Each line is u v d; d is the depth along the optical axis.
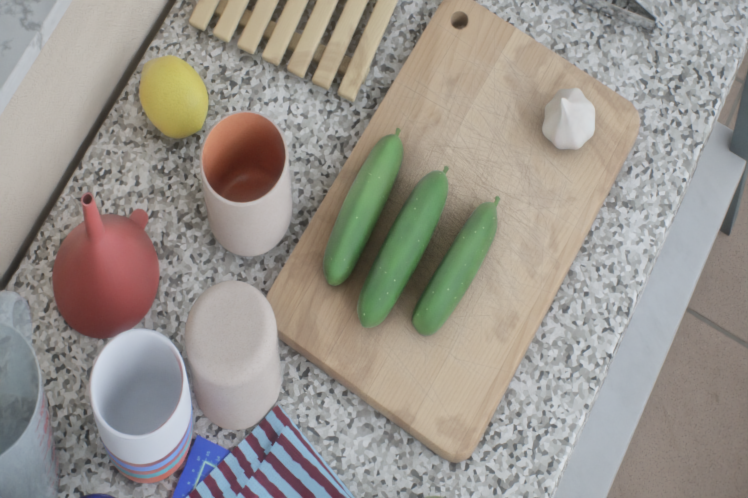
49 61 1.540
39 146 1.579
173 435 1.441
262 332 1.471
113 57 1.656
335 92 1.663
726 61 1.669
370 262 1.570
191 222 1.609
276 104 1.659
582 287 1.573
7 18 1.448
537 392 1.533
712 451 2.443
